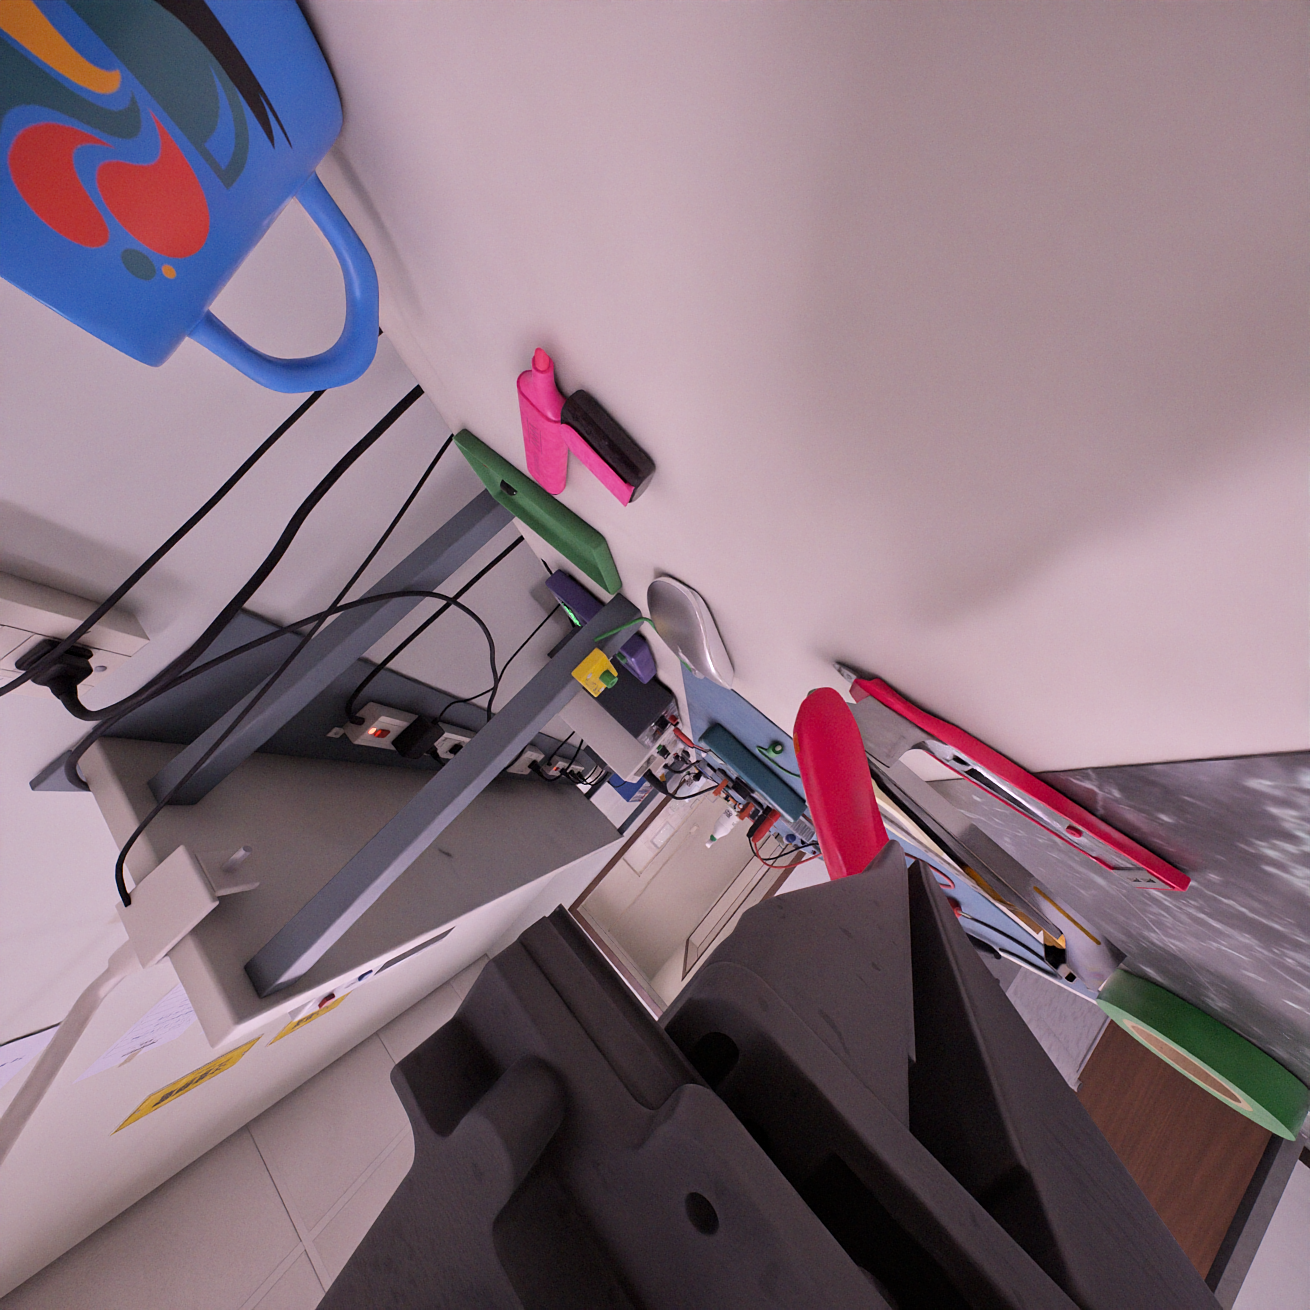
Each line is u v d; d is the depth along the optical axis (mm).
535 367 163
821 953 52
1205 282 51
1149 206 50
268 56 119
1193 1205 2160
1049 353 66
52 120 100
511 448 300
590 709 822
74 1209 926
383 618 428
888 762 164
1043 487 80
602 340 140
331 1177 1484
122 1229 1105
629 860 7137
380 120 136
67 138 103
